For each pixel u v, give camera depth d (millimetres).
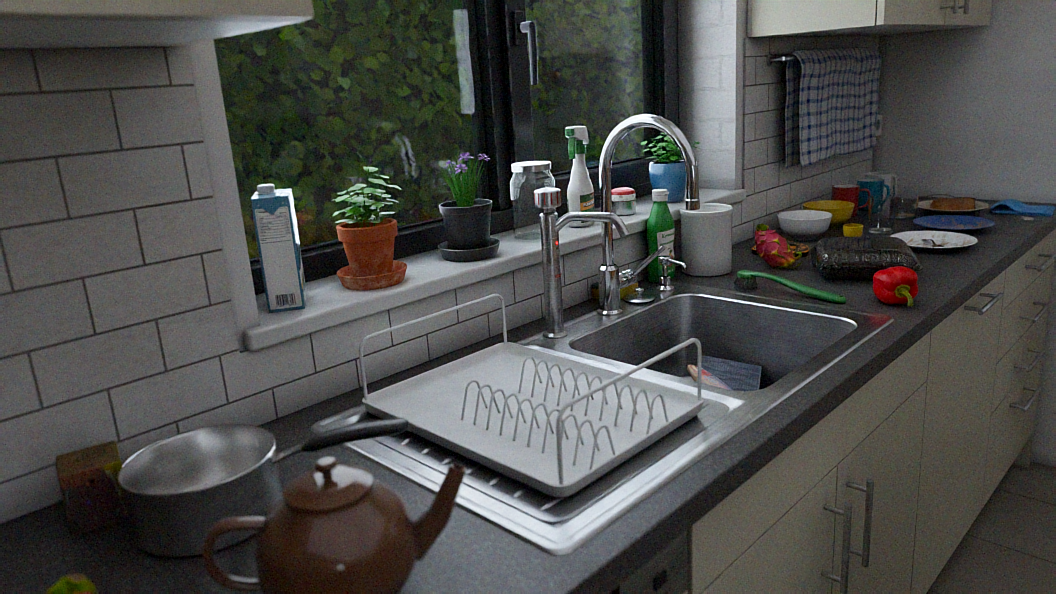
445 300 1377
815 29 1884
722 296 1629
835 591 1360
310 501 673
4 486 915
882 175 2538
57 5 594
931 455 1692
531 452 1001
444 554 800
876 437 1406
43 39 772
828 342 1471
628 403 1130
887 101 2682
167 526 812
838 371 1202
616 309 1552
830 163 2490
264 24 771
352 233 1274
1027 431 2481
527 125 1691
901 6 1836
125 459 1012
